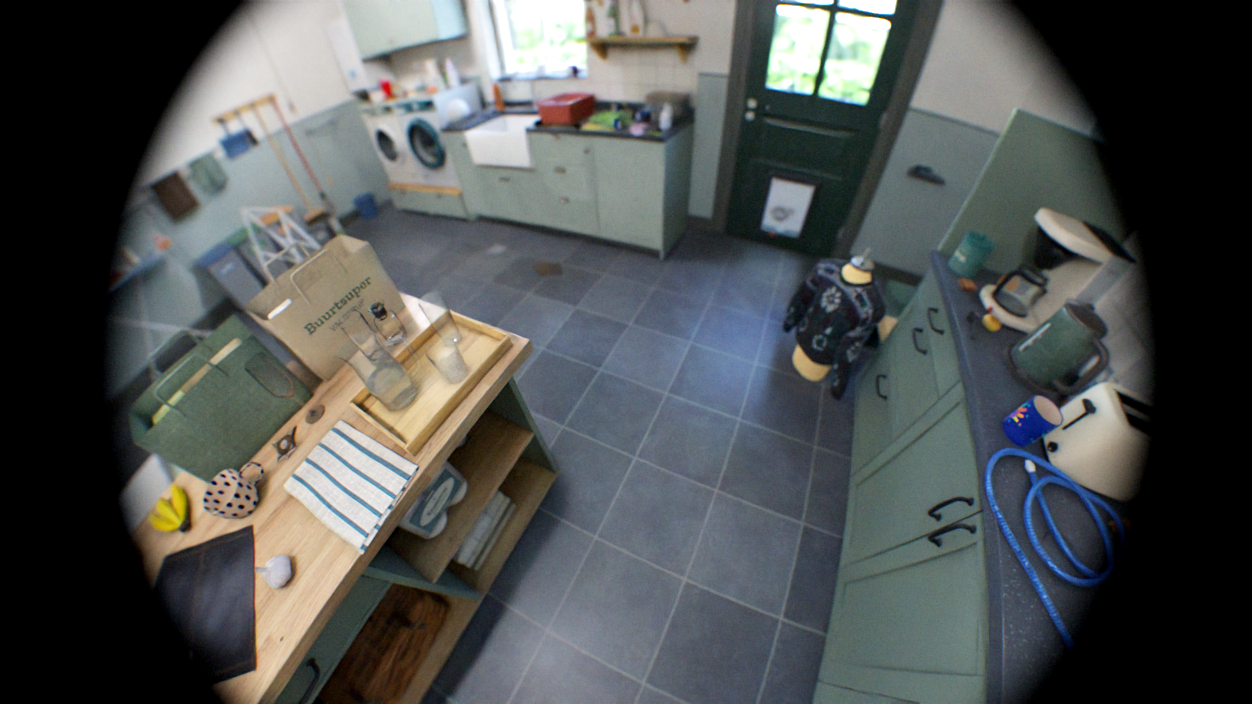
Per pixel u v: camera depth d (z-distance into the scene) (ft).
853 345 4.712
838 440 5.256
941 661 1.702
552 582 4.128
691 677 3.384
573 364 6.486
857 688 2.348
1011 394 2.246
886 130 5.821
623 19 6.349
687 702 3.213
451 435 2.361
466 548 3.576
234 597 1.530
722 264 8.416
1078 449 1.596
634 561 4.284
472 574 3.867
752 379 6.122
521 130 8.946
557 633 3.734
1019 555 1.482
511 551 4.117
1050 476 1.710
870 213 7.153
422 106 8.021
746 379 6.127
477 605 3.653
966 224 3.199
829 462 5.026
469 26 7.560
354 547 1.823
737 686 3.285
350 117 9.946
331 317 2.583
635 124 6.891
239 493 1.794
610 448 5.363
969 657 1.508
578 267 8.504
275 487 2.055
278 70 7.277
